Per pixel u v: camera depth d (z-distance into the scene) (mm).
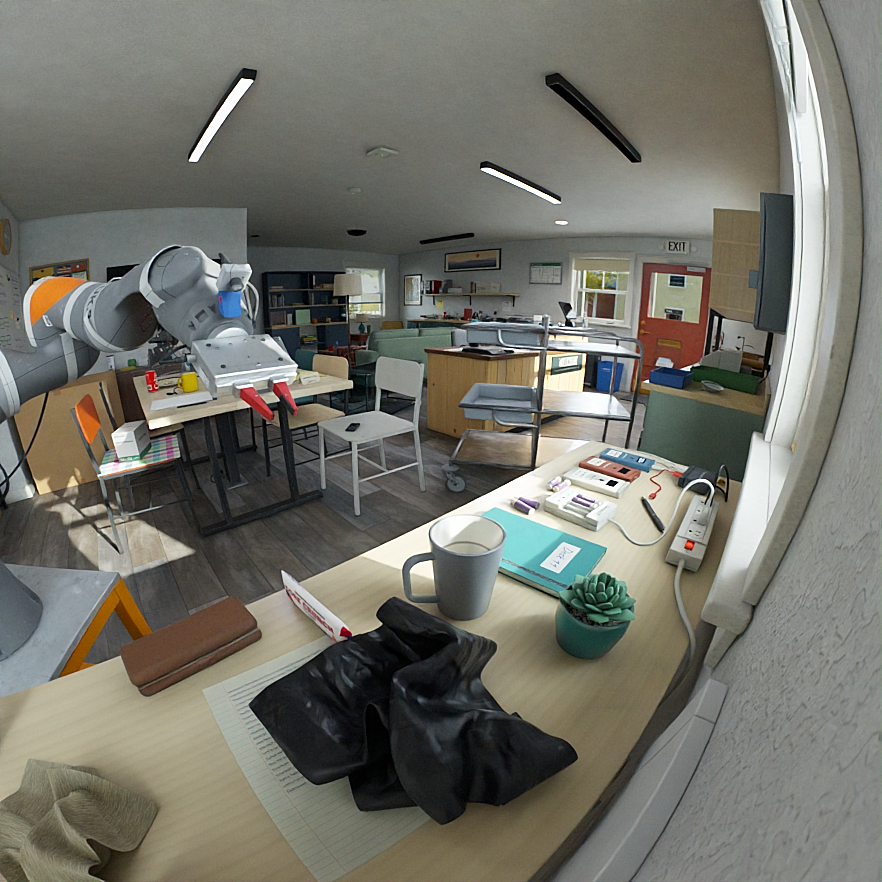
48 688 232
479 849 178
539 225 4638
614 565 526
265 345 452
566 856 185
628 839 113
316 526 1884
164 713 259
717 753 134
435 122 1828
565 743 238
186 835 151
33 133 828
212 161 2017
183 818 165
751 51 636
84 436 1267
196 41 733
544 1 692
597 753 255
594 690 325
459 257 6760
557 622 375
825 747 54
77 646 439
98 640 975
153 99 1042
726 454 1217
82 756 180
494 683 342
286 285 6335
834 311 174
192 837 151
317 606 390
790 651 127
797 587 165
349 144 2114
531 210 3902
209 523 1834
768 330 815
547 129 1831
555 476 827
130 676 259
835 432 186
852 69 68
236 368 394
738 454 1183
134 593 1253
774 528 241
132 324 478
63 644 415
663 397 1345
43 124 807
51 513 1709
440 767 210
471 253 6546
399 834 189
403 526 1919
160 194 2401
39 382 469
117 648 969
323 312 7058
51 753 166
